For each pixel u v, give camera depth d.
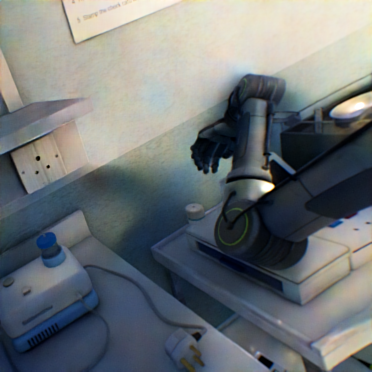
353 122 1.025
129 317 0.612
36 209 0.848
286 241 0.502
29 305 0.596
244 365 0.470
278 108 1.159
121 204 0.966
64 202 0.880
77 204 0.900
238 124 0.665
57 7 0.751
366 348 1.012
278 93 0.639
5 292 0.651
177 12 0.892
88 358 0.565
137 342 0.559
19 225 0.838
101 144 0.887
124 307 0.638
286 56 1.110
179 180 1.043
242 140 0.628
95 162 0.893
